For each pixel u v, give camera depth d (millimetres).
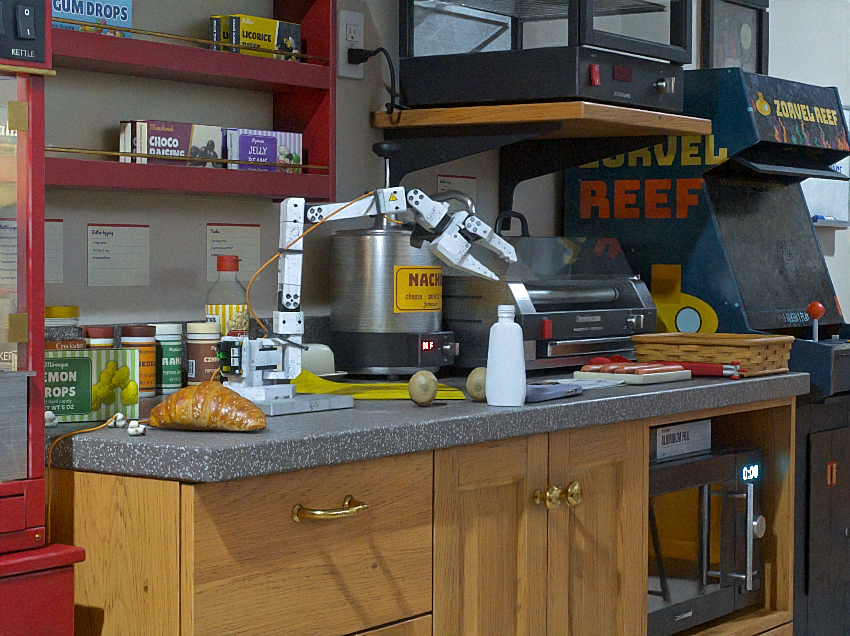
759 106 3472
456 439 2291
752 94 3459
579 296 3240
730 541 3115
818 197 4769
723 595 3097
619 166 3586
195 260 2805
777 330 3903
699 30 4198
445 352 2964
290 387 2356
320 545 2110
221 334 2724
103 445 1993
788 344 3165
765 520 3242
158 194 2720
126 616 1985
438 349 2958
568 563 2596
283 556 2055
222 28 2743
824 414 3583
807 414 3514
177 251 2772
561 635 2568
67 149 2408
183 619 1941
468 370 3205
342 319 2953
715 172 3977
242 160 2701
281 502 2050
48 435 2044
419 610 2278
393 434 2179
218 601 1966
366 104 3156
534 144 3460
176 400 2072
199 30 2786
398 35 3228
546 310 3452
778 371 3140
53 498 2045
